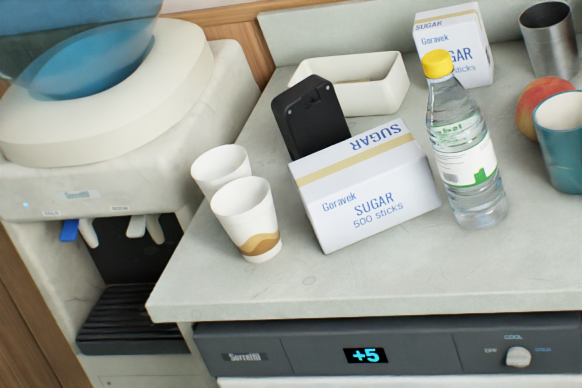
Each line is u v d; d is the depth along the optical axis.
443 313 1.349
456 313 1.344
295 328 1.450
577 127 1.353
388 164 1.431
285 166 1.631
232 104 1.791
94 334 1.893
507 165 1.492
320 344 1.441
